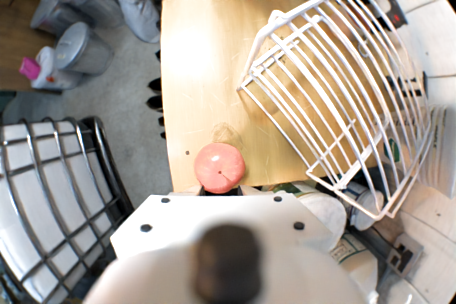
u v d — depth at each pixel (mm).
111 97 1130
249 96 293
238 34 271
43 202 476
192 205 102
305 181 406
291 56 99
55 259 404
